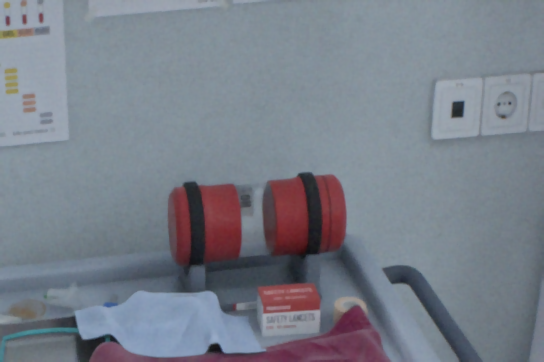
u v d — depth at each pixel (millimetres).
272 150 2144
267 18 2057
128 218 2152
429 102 2152
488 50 2132
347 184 2187
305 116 2129
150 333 1897
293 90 2109
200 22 2044
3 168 2087
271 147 2141
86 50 2034
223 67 2077
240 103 2105
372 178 2189
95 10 2012
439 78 2138
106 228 2153
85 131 2084
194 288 1995
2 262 2148
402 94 2140
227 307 2015
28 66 2029
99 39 2031
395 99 2141
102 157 2105
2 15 1993
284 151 2147
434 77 2136
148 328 1898
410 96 2143
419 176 2200
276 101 2112
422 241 2248
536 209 2257
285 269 2098
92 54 2038
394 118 2154
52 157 2092
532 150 2213
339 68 2107
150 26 2035
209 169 2140
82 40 2027
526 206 2252
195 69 2072
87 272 2094
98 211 2139
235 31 2058
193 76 2076
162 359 1863
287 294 1954
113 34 2031
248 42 2068
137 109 2083
